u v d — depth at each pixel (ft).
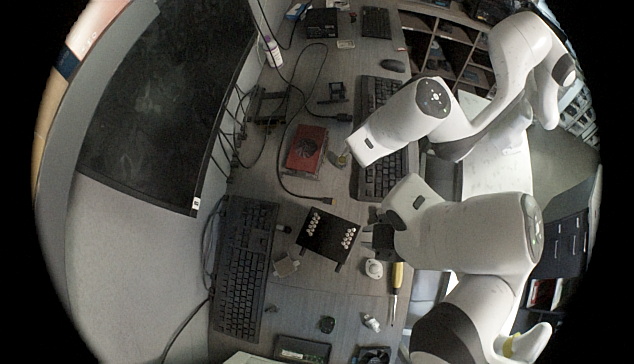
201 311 1.790
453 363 0.381
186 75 1.086
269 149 2.406
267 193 2.256
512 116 1.928
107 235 0.840
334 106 2.484
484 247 0.513
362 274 1.913
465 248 0.579
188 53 1.046
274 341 1.773
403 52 2.671
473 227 0.566
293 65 2.767
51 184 0.204
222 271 1.976
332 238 1.719
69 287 0.423
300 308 1.870
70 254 0.508
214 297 1.966
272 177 2.303
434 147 1.334
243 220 2.103
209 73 1.308
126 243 0.999
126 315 0.843
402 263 1.844
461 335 0.418
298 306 1.878
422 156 4.700
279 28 3.107
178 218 1.569
